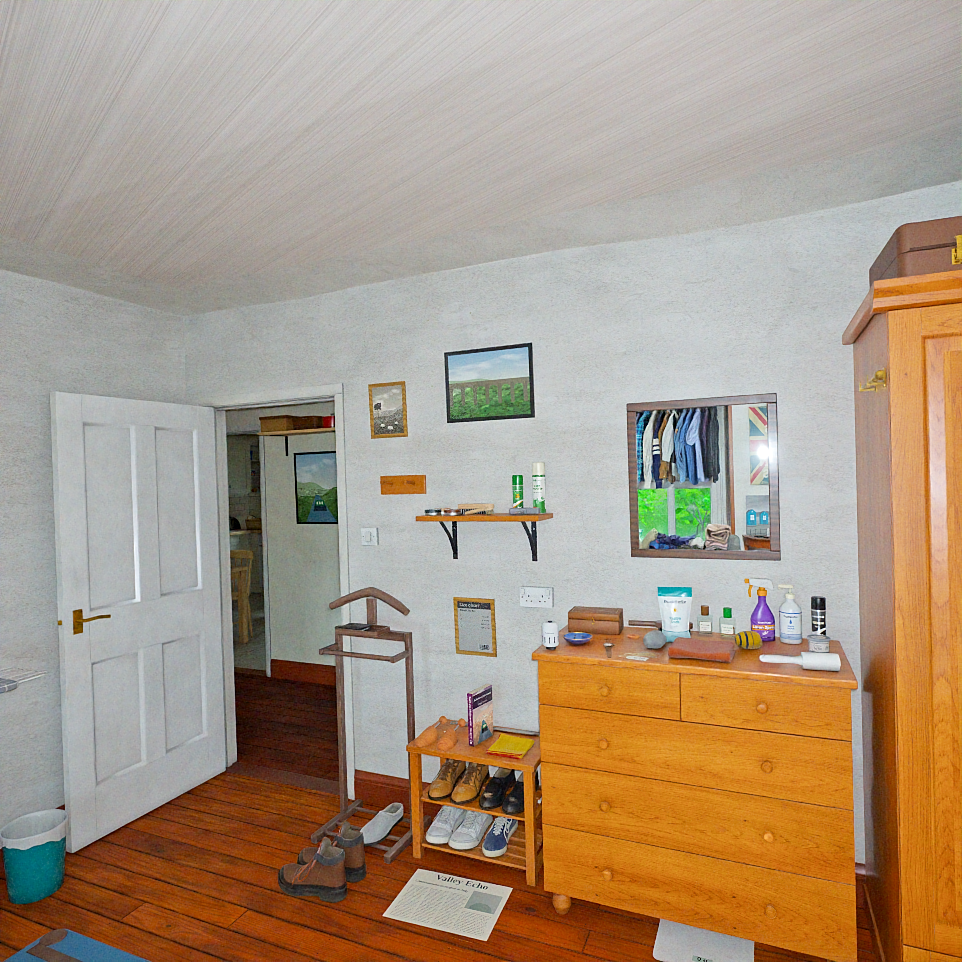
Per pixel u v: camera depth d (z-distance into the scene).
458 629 2.905
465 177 2.043
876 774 1.987
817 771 1.912
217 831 2.899
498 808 2.547
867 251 2.249
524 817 2.475
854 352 2.226
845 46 1.458
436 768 2.978
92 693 2.841
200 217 2.290
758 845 1.981
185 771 3.262
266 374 3.329
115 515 2.969
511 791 2.586
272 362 3.312
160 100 1.587
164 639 3.170
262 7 1.286
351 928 2.248
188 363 3.546
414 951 2.130
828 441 2.309
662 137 1.833
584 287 2.652
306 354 3.224
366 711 3.126
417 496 2.987
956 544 1.594
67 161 1.870
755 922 1.989
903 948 1.656
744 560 2.429
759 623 2.306
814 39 1.431
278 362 3.296
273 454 5.125
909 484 1.629
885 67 1.540
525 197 2.203
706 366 2.469
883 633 1.811
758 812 1.979
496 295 2.809
